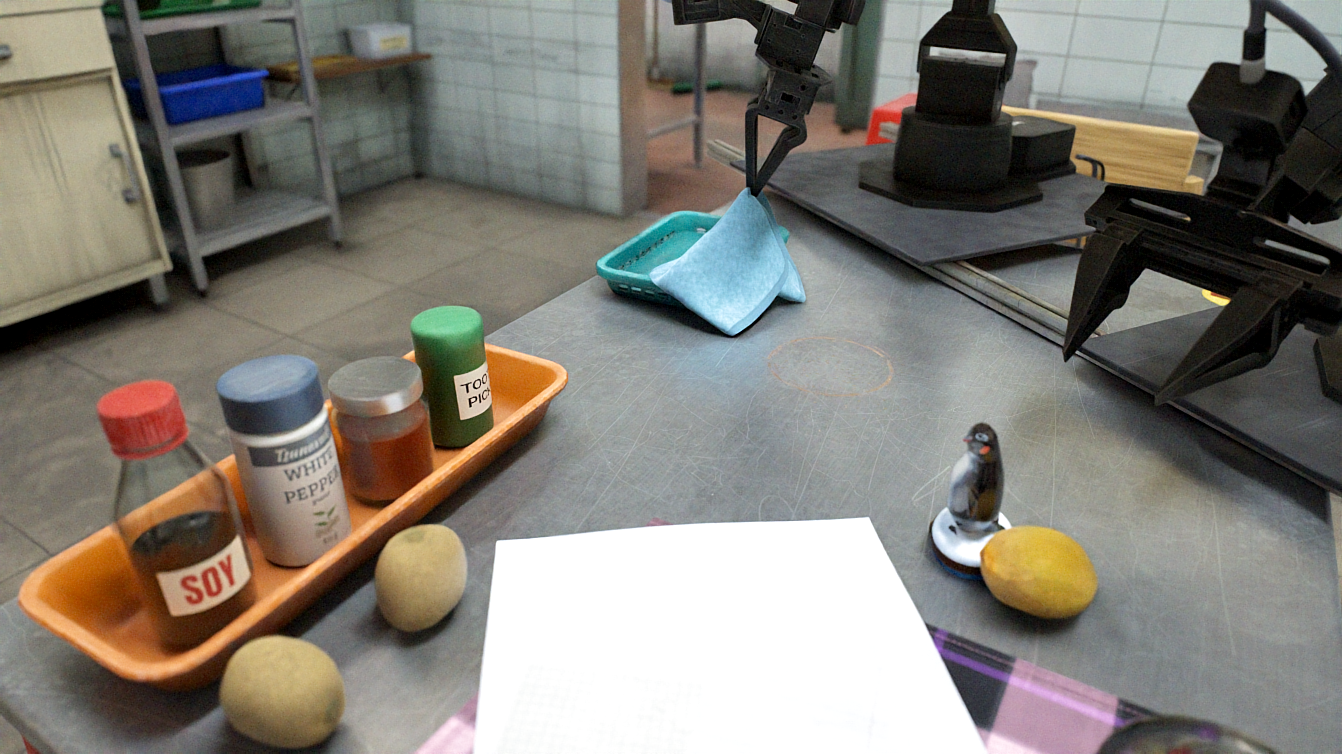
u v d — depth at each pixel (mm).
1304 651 420
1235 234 499
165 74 2593
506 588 454
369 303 2518
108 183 2239
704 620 432
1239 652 420
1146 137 1162
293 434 429
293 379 430
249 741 372
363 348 2267
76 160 2160
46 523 1622
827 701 388
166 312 2456
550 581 458
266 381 428
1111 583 463
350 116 3338
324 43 3159
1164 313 770
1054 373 671
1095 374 670
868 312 769
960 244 844
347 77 3280
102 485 1729
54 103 2084
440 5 3268
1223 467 559
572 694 390
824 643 419
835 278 837
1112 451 575
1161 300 796
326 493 455
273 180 3130
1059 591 416
